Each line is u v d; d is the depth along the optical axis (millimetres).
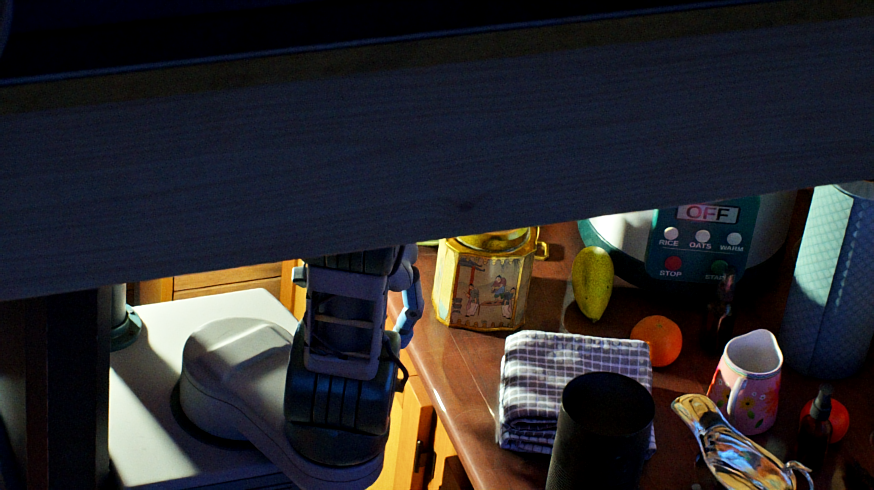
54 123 1248
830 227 2703
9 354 2478
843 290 2743
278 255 1360
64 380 2390
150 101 1260
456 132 1347
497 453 2675
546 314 2879
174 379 2672
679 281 2880
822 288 2751
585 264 2871
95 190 1286
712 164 1432
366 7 1158
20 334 2385
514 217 1404
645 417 2497
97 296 2335
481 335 2835
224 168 1306
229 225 1333
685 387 2797
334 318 2330
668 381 2802
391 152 1340
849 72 1422
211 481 2562
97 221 1300
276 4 1142
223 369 2569
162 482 2541
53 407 2408
